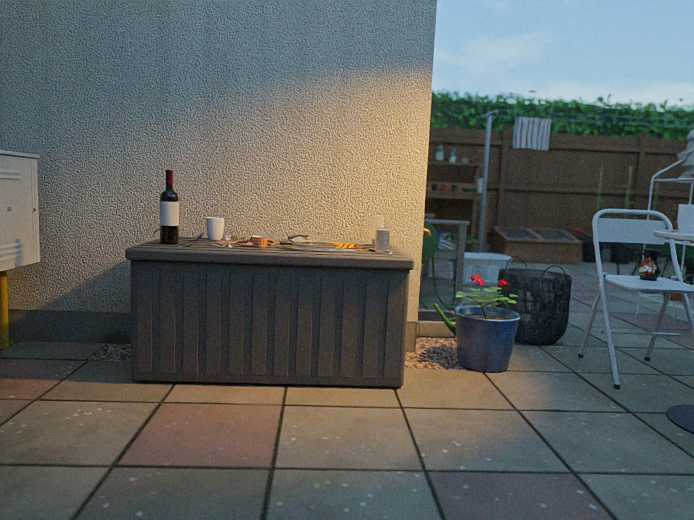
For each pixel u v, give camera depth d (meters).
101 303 2.638
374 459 1.618
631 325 3.557
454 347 2.862
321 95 2.566
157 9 2.478
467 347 2.481
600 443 1.791
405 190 2.644
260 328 2.131
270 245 2.341
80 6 2.460
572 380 2.413
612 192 7.406
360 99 2.577
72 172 2.551
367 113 2.587
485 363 2.451
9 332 2.637
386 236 2.338
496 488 1.485
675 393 2.301
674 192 7.451
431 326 3.035
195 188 2.591
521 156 7.315
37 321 2.637
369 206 2.645
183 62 2.514
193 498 1.376
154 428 1.757
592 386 2.357
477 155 7.283
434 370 2.465
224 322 2.124
